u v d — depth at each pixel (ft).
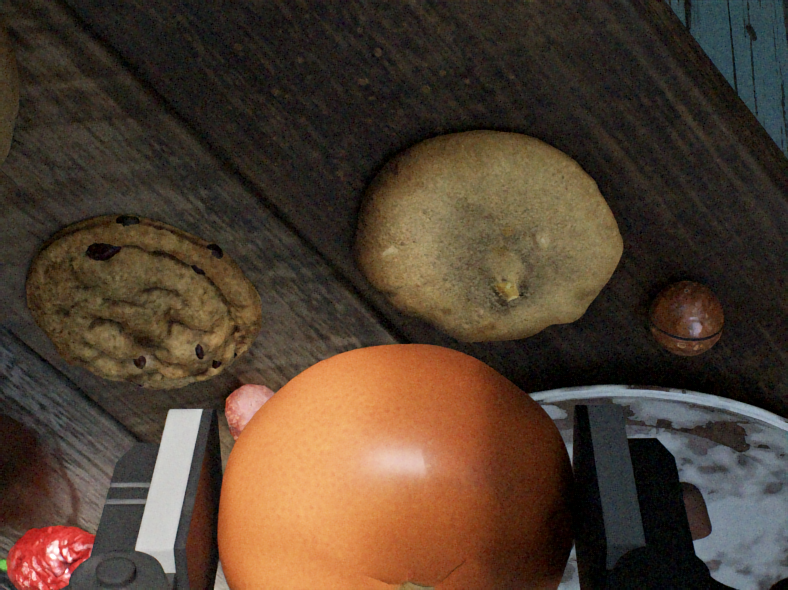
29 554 2.301
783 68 2.133
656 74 1.774
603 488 0.790
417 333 2.058
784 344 2.012
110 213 1.978
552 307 1.952
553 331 2.034
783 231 1.898
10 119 1.714
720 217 1.893
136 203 1.964
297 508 0.789
